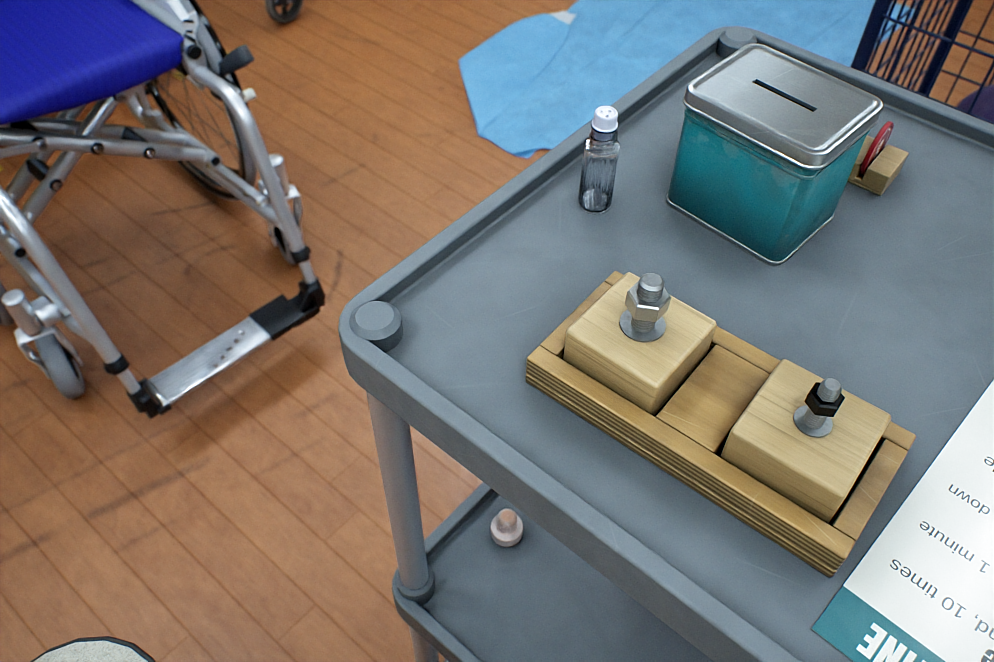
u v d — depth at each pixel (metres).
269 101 2.096
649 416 0.425
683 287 0.514
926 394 0.463
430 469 1.418
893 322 0.497
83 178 1.899
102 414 1.485
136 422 1.474
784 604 0.385
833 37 2.305
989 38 2.314
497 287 0.513
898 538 0.406
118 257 1.737
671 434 0.419
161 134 1.544
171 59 1.337
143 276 1.703
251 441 1.451
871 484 0.401
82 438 1.452
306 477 1.406
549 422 0.449
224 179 1.557
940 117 0.616
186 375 1.403
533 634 0.737
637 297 0.418
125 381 1.321
